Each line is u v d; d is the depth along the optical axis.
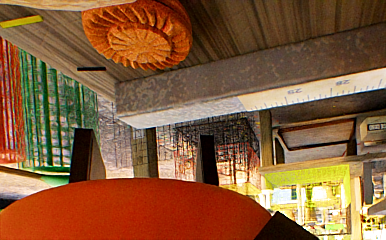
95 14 0.112
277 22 0.140
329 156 3.683
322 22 0.141
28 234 0.054
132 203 0.057
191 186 0.064
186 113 0.184
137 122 0.193
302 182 2.780
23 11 0.124
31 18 0.126
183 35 0.125
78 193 0.058
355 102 2.133
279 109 2.176
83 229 0.053
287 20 0.139
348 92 0.168
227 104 0.175
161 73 0.175
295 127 2.207
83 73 0.172
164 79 0.175
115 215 0.055
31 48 0.147
